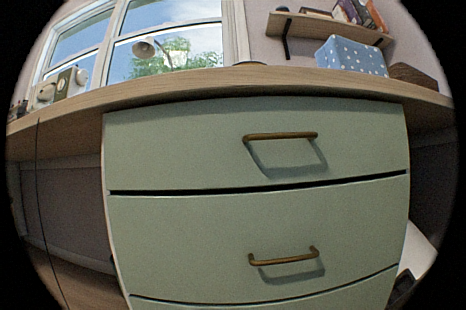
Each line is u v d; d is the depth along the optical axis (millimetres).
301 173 293
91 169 963
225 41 1074
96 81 1064
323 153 294
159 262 288
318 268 283
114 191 329
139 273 287
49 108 285
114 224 292
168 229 291
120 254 289
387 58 943
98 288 725
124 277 286
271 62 979
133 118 302
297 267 284
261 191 303
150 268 287
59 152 754
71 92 580
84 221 946
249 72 280
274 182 293
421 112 359
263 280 284
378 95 289
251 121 298
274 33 964
